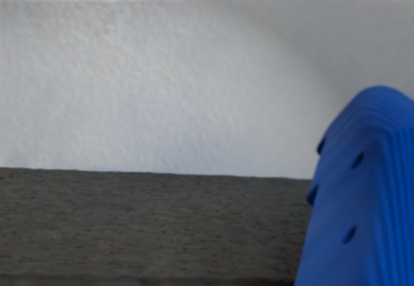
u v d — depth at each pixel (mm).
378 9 138
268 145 142
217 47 137
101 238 91
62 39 134
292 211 112
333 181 74
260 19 136
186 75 137
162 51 136
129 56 136
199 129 140
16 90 135
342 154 76
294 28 137
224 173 142
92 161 139
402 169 64
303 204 118
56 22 133
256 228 101
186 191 123
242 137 141
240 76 138
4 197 111
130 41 135
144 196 118
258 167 143
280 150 142
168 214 106
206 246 90
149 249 87
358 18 138
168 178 135
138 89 137
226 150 141
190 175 139
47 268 78
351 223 64
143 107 138
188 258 85
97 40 134
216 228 99
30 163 138
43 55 134
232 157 142
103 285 76
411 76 142
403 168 64
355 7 138
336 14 138
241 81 139
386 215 60
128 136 139
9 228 93
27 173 132
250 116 140
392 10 138
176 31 135
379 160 66
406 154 65
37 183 123
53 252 84
